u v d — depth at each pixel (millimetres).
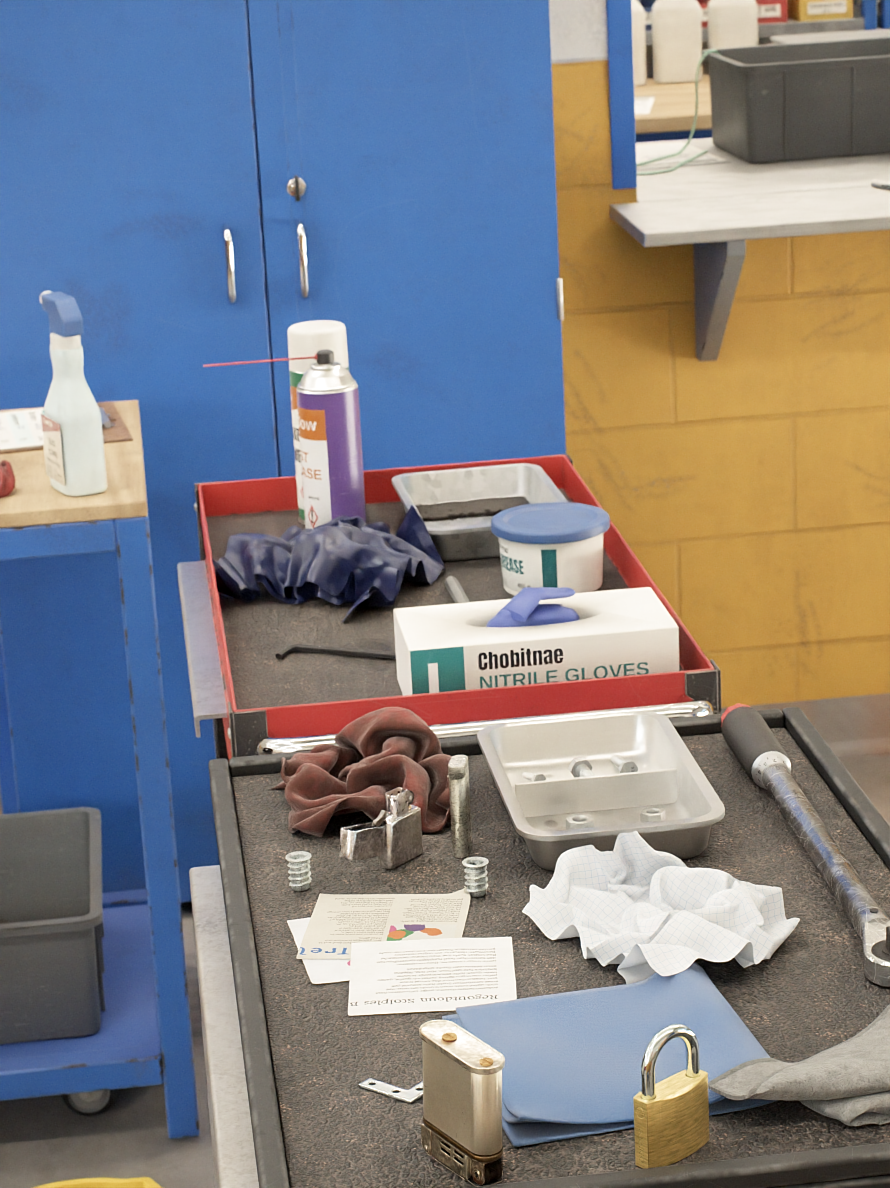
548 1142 1569
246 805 2099
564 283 4438
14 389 3923
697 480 4560
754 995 1739
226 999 1937
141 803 3360
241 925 1856
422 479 3102
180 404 3959
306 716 2373
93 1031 3538
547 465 3159
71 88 3814
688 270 4457
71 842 3850
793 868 1930
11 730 4067
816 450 4571
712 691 2408
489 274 3960
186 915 4201
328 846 2012
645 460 4539
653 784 2045
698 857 1957
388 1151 1568
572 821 1998
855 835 1982
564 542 2725
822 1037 1678
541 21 3867
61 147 3835
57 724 4073
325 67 3849
